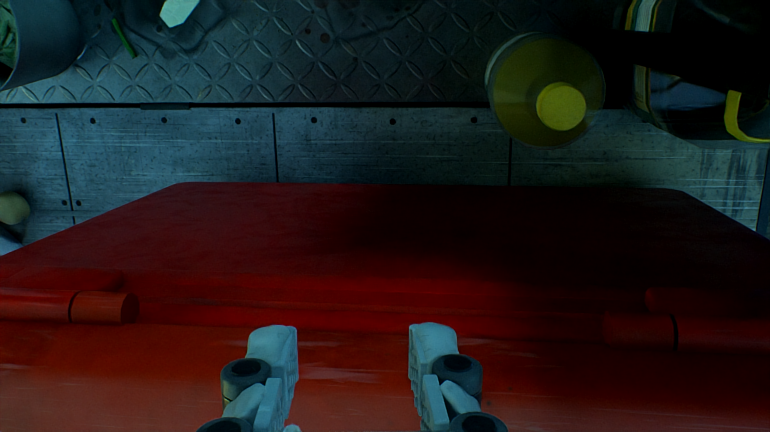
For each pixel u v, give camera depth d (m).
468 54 0.786
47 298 0.366
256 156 0.861
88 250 0.531
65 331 0.355
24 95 0.879
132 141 0.878
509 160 0.817
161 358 0.324
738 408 0.281
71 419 0.324
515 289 0.404
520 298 0.392
